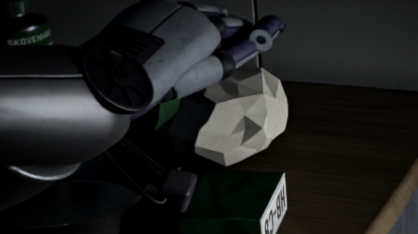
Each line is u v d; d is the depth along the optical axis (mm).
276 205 745
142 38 623
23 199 524
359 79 1053
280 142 909
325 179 833
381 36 1012
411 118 945
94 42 623
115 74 470
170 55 623
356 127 931
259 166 864
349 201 794
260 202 721
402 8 984
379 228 768
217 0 1054
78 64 460
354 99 998
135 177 796
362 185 819
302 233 751
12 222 767
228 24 665
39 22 970
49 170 507
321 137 914
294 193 813
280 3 1030
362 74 1048
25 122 431
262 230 704
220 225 707
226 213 709
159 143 923
